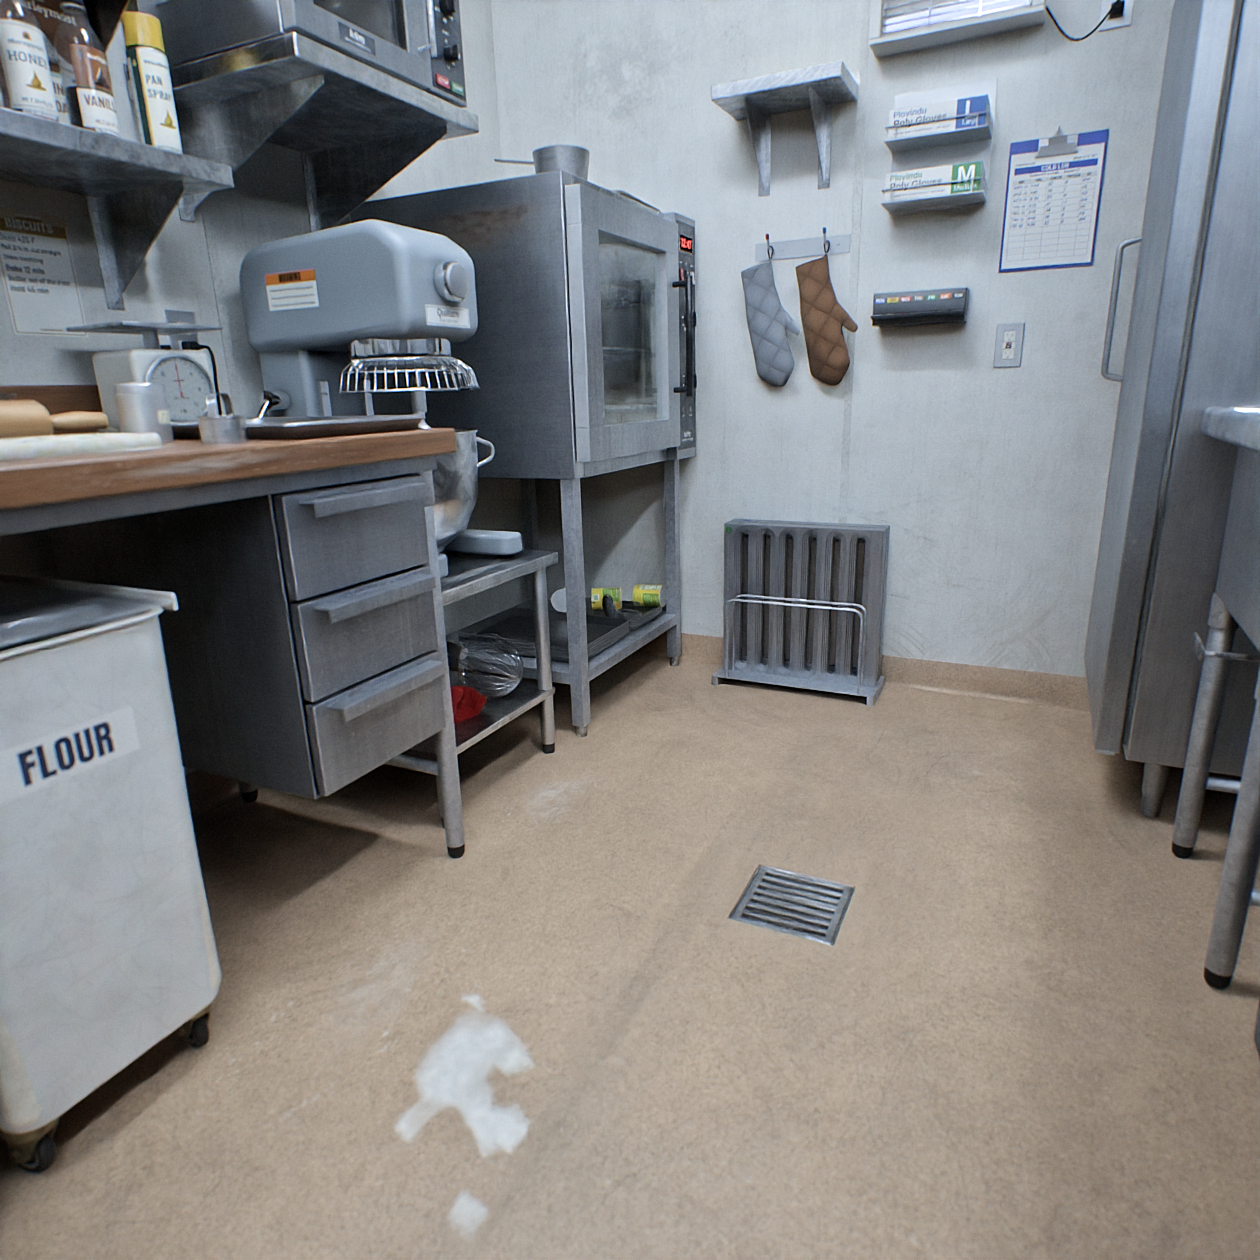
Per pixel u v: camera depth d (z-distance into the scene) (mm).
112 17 1516
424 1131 1120
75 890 1020
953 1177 1034
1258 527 1286
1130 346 2046
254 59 1543
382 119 1861
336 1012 1341
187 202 1826
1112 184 2115
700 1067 1212
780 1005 1329
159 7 1632
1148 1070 1184
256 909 1618
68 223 1625
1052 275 2224
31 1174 1073
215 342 1936
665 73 2520
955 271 2321
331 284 1758
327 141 2009
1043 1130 1095
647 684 2787
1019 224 2220
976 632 2558
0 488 879
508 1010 1334
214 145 1750
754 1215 994
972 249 2289
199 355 1646
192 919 1177
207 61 1592
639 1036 1273
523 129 2766
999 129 2189
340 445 1297
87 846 1027
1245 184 1462
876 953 1443
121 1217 1013
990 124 2192
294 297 1811
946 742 2275
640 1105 1151
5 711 924
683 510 2880
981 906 1563
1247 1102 1128
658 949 1469
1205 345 1547
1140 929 1486
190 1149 1103
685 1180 1040
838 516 2649
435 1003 1354
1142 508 1663
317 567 1316
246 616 1342
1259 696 1205
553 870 1721
